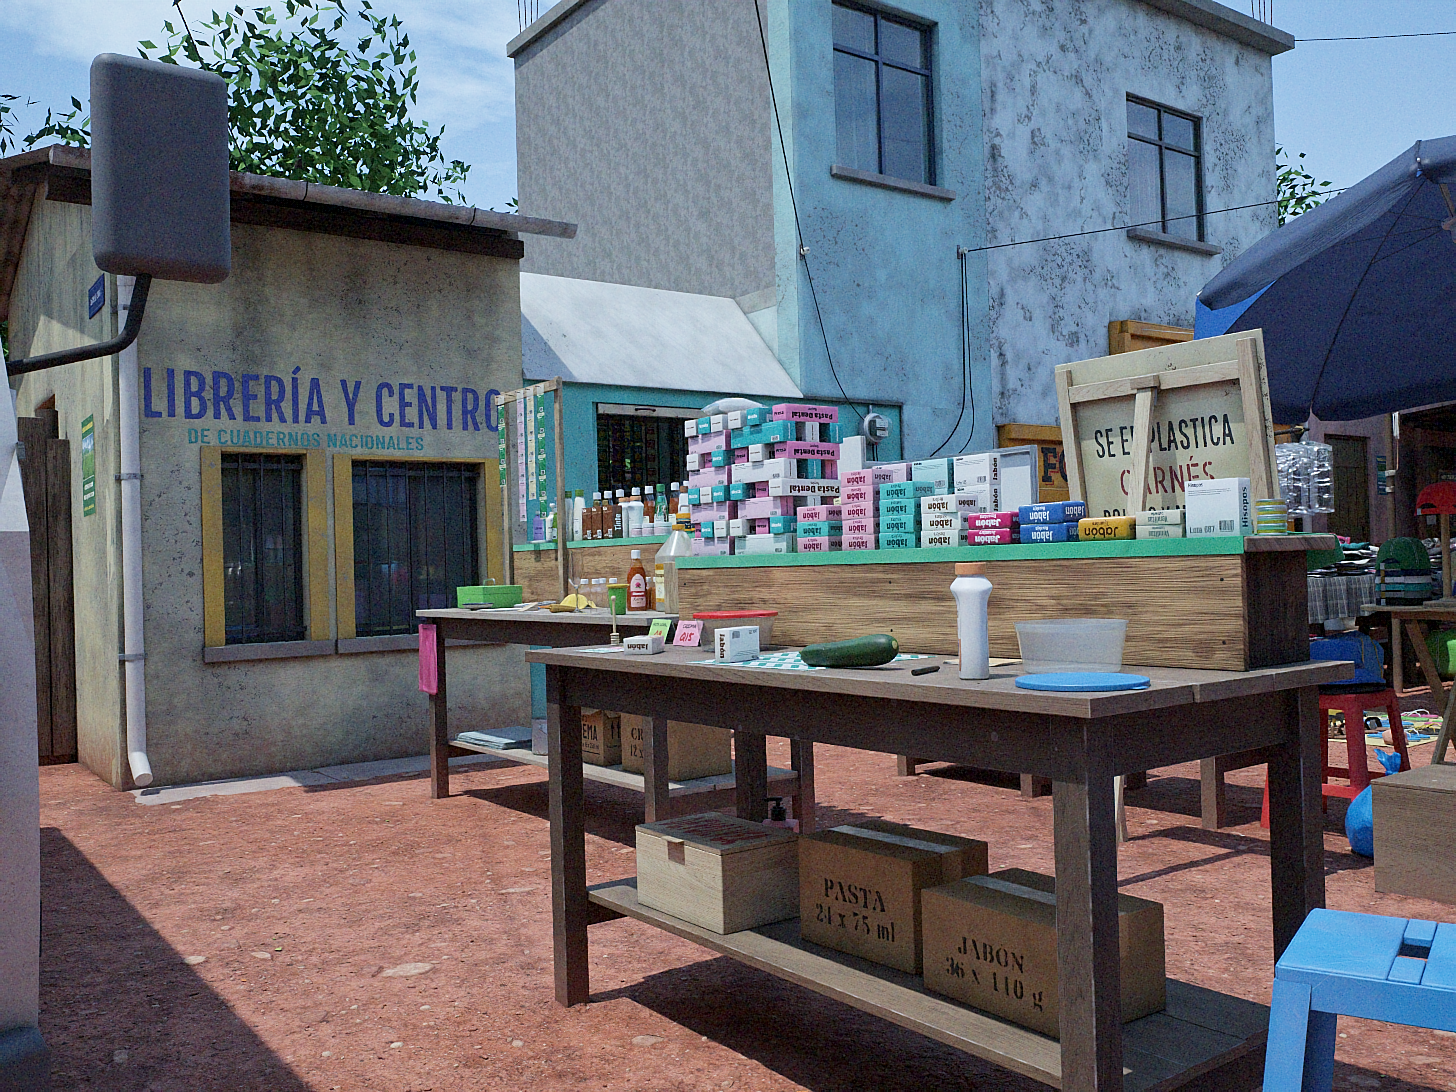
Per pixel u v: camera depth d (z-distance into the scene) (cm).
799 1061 231.1
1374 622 870.7
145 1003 272.7
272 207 589.3
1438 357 456.5
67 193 537.3
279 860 407.7
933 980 197.3
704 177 865.4
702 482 287.3
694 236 876.3
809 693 198.5
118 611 550.1
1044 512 205.6
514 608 477.8
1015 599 207.1
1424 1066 219.6
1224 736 173.7
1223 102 1091.3
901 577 228.9
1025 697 156.6
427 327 640.0
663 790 377.5
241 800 518.6
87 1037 253.5
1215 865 365.3
